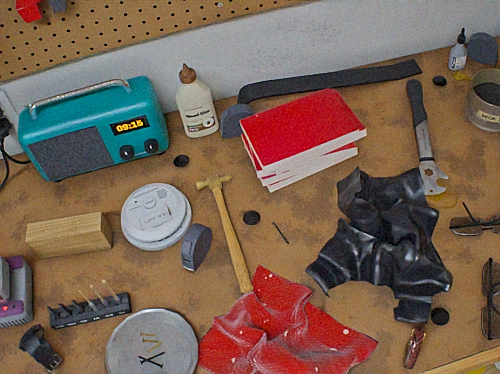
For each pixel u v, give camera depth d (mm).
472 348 797
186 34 1001
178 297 907
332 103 998
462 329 817
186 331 858
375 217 849
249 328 822
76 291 932
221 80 1111
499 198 939
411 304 845
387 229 897
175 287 918
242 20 1004
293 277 904
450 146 1015
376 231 872
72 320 882
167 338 863
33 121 960
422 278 853
